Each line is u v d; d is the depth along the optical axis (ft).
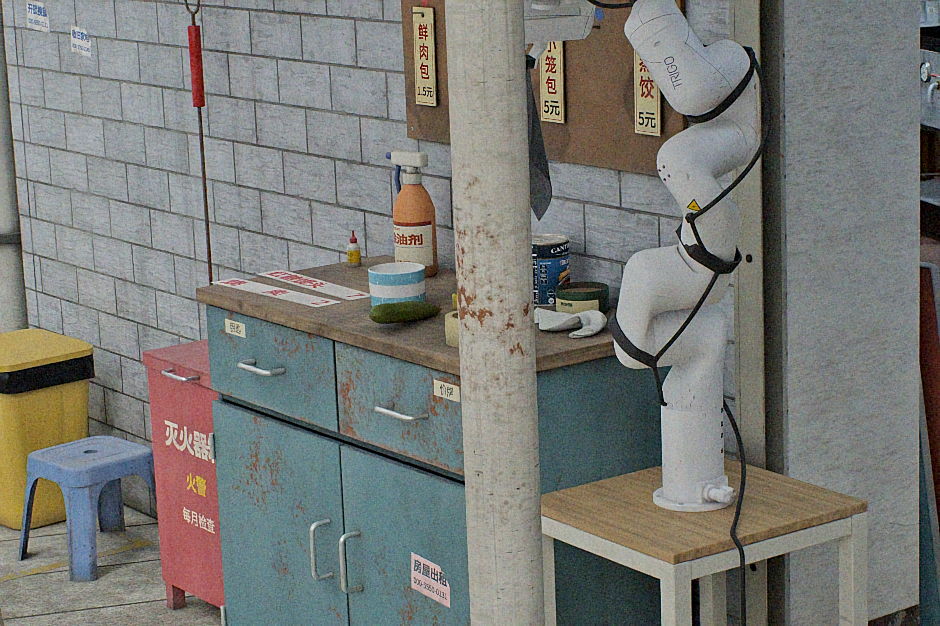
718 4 12.273
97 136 18.214
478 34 7.181
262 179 16.307
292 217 16.066
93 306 18.747
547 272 13.296
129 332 18.313
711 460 11.537
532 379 7.486
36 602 16.584
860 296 12.587
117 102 17.856
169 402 15.830
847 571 11.630
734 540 11.045
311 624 13.841
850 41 12.248
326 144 15.567
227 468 14.363
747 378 12.299
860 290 12.580
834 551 12.767
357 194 15.361
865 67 12.346
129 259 18.114
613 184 13.211
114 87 17.856
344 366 13.080
